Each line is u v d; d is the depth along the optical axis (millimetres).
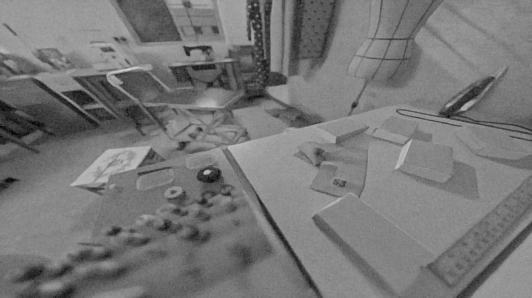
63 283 157
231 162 1477
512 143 482
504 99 717
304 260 278
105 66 1658
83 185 1014
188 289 135
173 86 2412
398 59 743
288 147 545
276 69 1372
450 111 681
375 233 278
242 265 148
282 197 383
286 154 515
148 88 2300
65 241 941
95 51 1576
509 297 212
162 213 326
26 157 1592
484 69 725
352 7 1058
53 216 1071
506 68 573
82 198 1184
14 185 1298
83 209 1110
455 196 377
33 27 1517
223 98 1240
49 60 1581
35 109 1665
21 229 1003
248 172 453
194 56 2220
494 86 611
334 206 321
